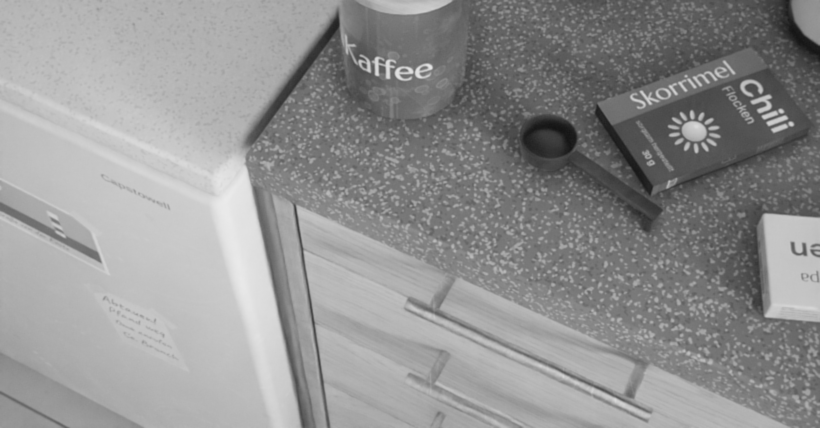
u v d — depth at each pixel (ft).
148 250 3.368
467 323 2.761
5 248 4.050
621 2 2.864
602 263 2.449
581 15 2.841
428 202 2.537
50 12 3.069
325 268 3.193
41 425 5.378
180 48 3.000
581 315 2.424
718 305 2.393
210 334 3.702
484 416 3.122
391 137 2.636
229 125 2.861
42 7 3.079
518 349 2.719
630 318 2.376
